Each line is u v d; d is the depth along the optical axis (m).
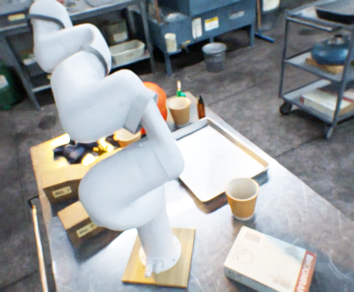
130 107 0.493
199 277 0.907
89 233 1.056
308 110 2.643
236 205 0.986
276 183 1.145
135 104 0.488
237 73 3.757
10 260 2.115
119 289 0.914
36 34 0.675
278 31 4.573
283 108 2.921
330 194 2.176
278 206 1.064
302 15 2.357
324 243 0.943
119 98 0.486
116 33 3.964
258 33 4.441
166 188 1.198
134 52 3.844
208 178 1.208
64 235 1.092
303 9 2.520
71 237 1.022
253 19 4.087
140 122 0.515
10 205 2.513
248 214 1.013
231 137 1.351
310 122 2.825
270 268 0.848
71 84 0.518
